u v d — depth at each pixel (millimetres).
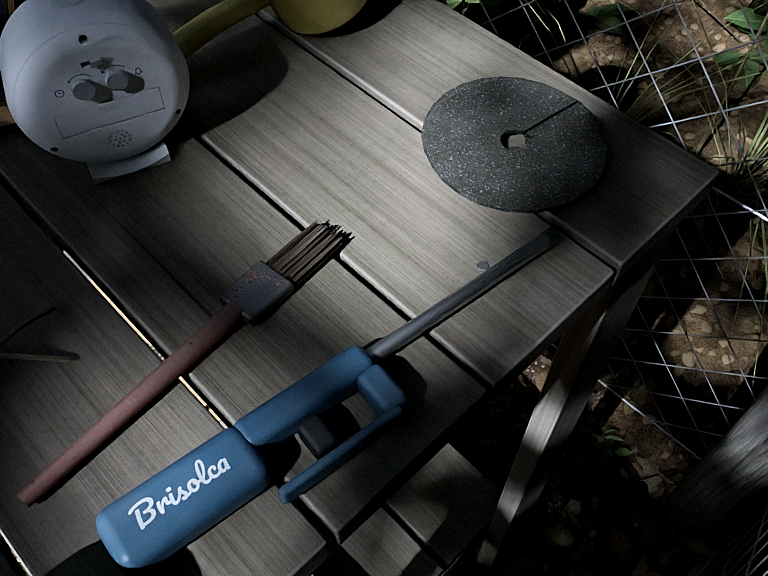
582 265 399
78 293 388
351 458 338
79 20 364
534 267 398
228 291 377
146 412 351
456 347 371
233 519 323
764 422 851
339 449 323
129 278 392
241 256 401
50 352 369
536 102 454
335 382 339
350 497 328
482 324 378
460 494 914
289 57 492
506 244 407
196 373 361
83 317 380
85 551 316
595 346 539
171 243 405
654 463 1179
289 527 321
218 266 397
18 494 320
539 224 414
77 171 434
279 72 484
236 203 421
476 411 366
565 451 1200
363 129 455
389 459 337
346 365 343
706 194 446
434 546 879
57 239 423
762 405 851
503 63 488
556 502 1163
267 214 417
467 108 451
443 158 428
